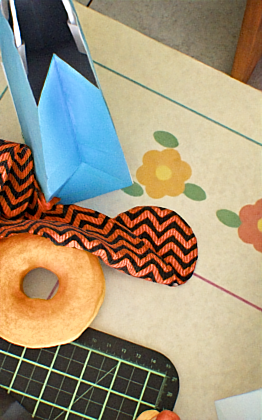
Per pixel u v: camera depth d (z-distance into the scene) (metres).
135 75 0.739
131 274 0.672
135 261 0.668
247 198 0.705
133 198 0.706
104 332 0.671
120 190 0.709
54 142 0.595
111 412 0.653
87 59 0.744
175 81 0.737
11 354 0.667
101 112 0.557
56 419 0.652
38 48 0.713
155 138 0.722
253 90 0.733
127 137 0.722
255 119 0.725
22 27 0.676
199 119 0.726
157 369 0.662
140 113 0.729
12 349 0.668
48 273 0.689
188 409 0.655
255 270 0.686
